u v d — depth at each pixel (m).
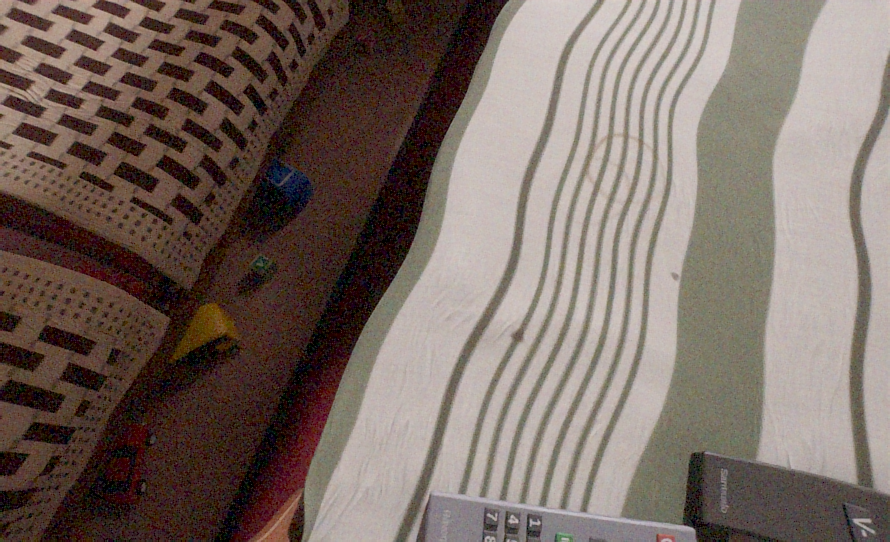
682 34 0.485
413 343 0.369
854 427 0.342
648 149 0.433
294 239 0.968
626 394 0.352
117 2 0.634
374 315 0.381
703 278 0.386
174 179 0.550
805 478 0.311
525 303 0.380
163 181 0.542
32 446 0.462
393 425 0.347
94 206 0.515
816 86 0.456
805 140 0.433
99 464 0.588
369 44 1.124
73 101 0.571
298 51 0.682
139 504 0.789
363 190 1.009
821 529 0.301
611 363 0.361
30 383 0.459
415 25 1.183
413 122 1.067
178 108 0.566
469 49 1.144
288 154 1.046
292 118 0.767
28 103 0.571
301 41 0.682
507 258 0.395
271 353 0.881
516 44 0.481
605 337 0.367
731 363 0.360
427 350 0.367
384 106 1.091
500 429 0.345
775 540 0.299
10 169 0.535
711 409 0.348
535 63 0.472
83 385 0.494
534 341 0.368
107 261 0.520
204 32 0.610
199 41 0.604
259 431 0.830
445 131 1.056
